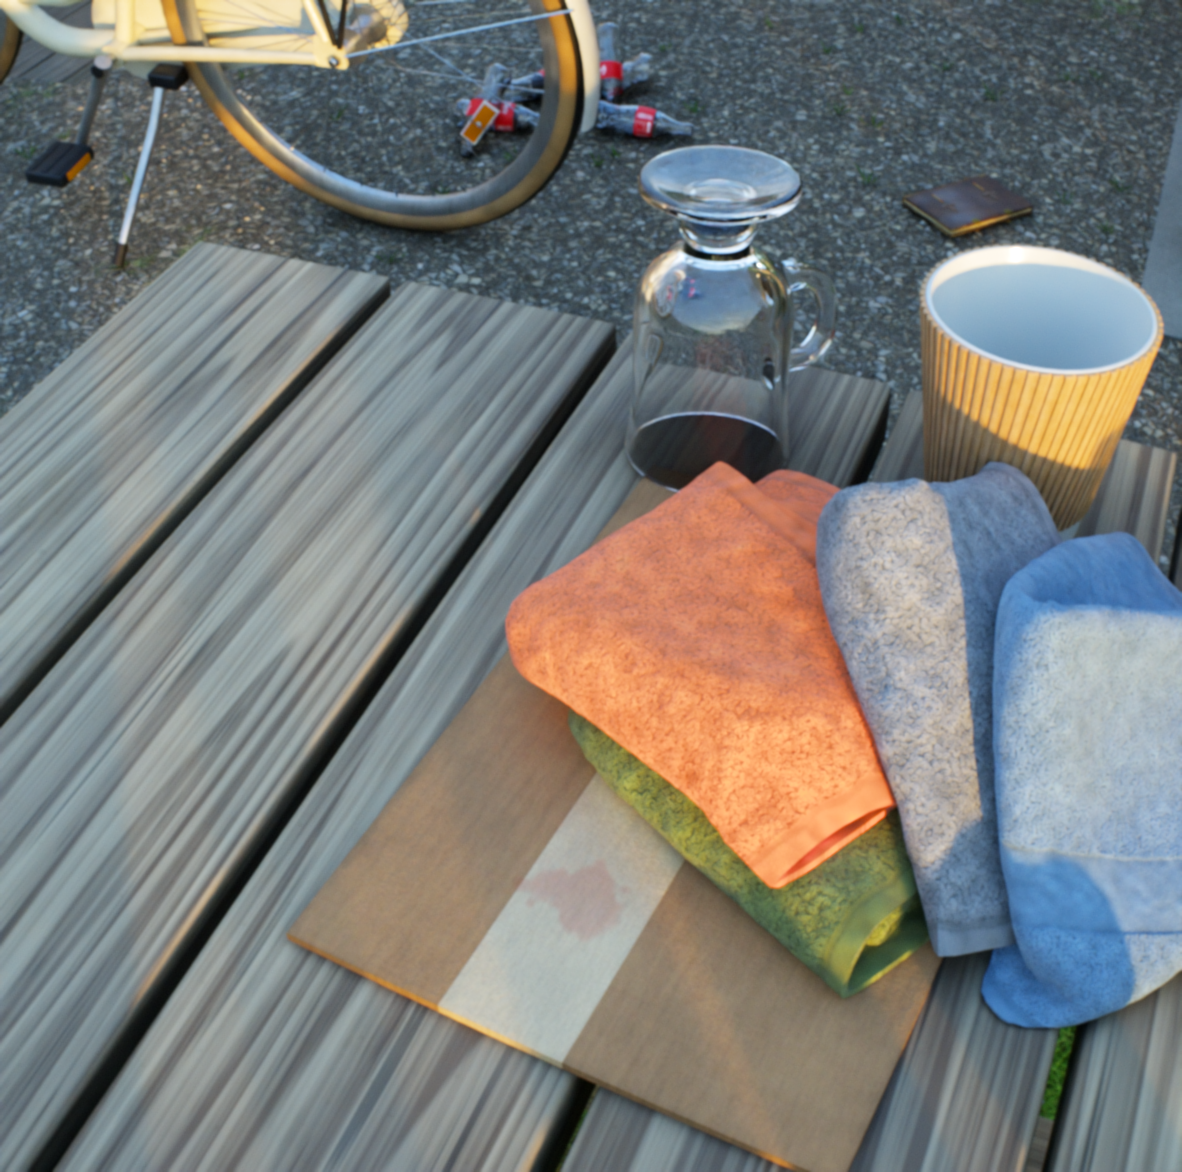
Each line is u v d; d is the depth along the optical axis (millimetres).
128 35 2289
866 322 2181
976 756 523
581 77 2047
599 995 515
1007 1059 497
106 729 612
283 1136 480
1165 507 707
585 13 1970
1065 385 596
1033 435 619
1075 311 673
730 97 2736
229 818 578
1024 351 695
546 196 2463
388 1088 494
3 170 2601
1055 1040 504
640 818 571
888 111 2695
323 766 616
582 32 1978
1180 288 2248
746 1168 471
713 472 637
